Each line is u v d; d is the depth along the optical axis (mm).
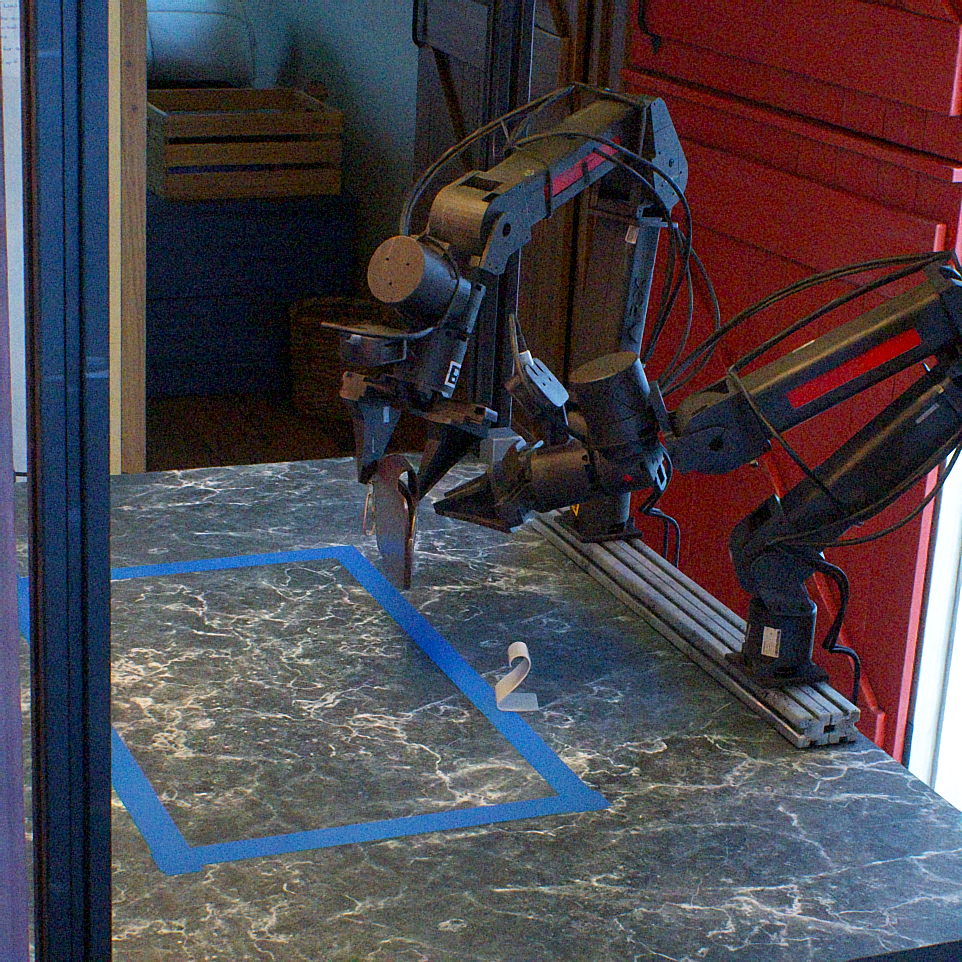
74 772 1454
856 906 1828
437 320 2164
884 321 2036
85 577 1404
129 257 4132
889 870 1887
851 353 2041
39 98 1295
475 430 2154
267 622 2283
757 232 3852
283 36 6603
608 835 1913
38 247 1324
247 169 5906
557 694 2167
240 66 6234
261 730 2057
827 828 1949
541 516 2550
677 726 2118
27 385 1383
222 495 2612
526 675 2203
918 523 3654
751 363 3952
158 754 2000
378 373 5695
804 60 3692
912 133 3541
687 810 1964
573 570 2464
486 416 2137
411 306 2125
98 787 1454
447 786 1978
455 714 2112
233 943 1719
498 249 2170
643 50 4085
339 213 5791
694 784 2010
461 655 2237
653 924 1783
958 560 3699
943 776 3823
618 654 2263
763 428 2062
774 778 2030
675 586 2354
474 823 1917
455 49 4993
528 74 2643
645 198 2351
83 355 1357
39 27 1282
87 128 1311
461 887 1818
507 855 1871
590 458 2084
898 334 2038
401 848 1871
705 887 1842
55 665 1415
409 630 2286
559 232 4620
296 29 6487
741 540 2114
